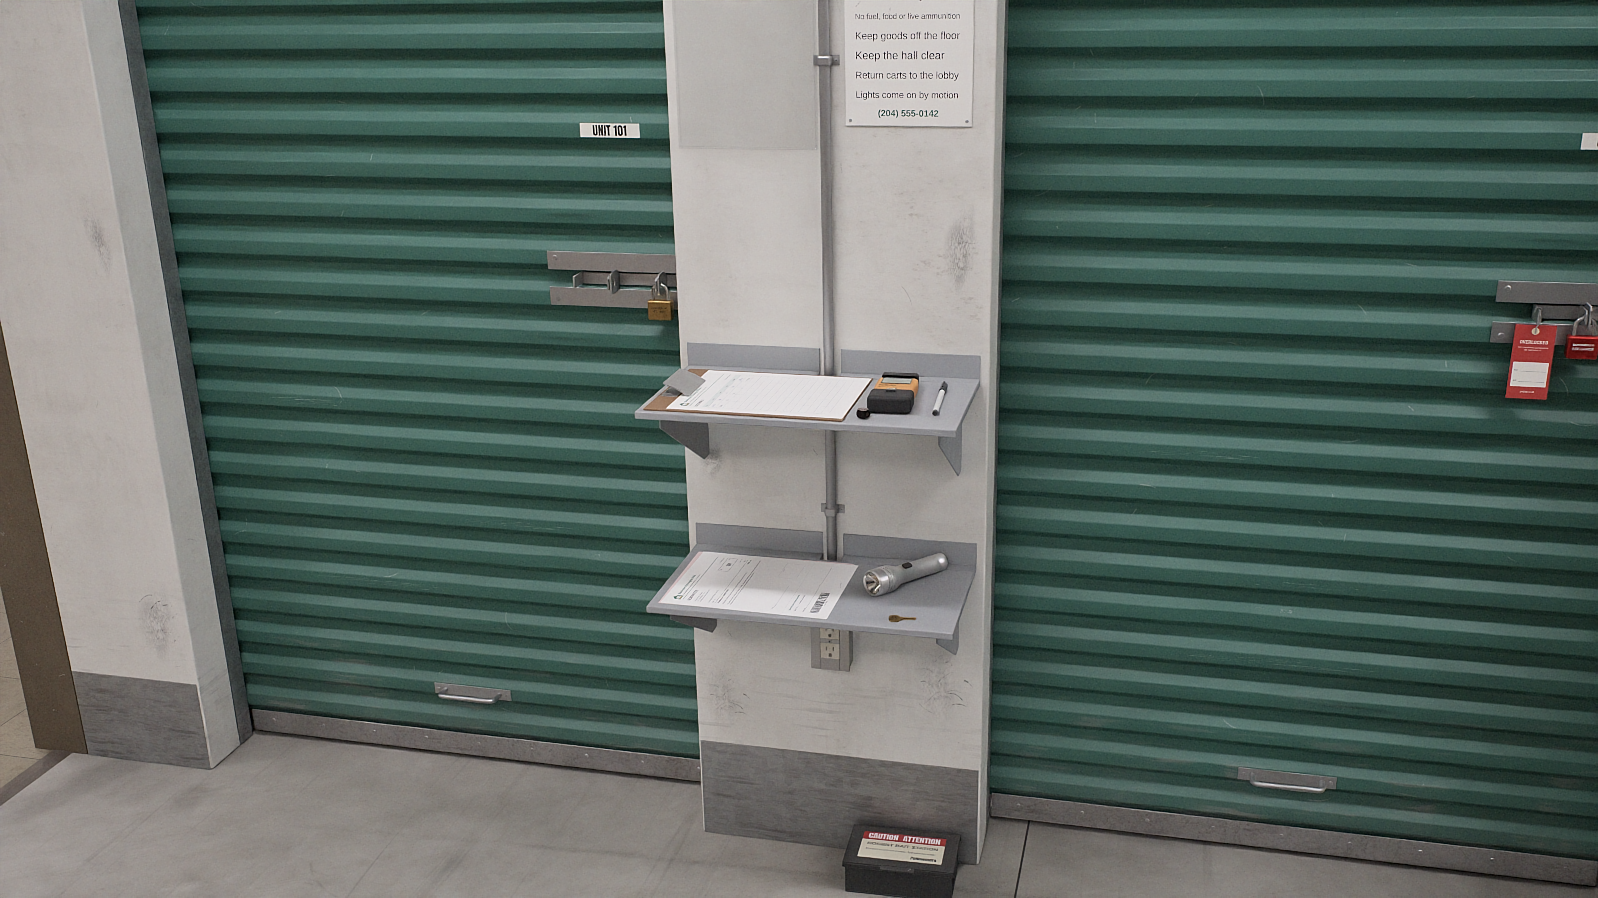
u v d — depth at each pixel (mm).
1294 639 2625
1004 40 2351
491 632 3010
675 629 2919
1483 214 2325
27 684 3154
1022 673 2755
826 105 2327
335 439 2952
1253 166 2383
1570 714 2544
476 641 3044
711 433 2583
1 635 3738
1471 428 2419
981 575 2548
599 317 2744
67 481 2953
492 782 3041
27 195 2759
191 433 2973
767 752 2765
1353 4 2272
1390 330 2400
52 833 2897
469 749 3118
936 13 2261
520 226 2718
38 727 3187
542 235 2716
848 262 2424
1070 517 2638
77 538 2994
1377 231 2355
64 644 3093
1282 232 2390
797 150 2384
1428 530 2505
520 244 2724
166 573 2969
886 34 2289
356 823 2909
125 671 3078
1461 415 2419
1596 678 2511
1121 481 2593
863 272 2424
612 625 2947
